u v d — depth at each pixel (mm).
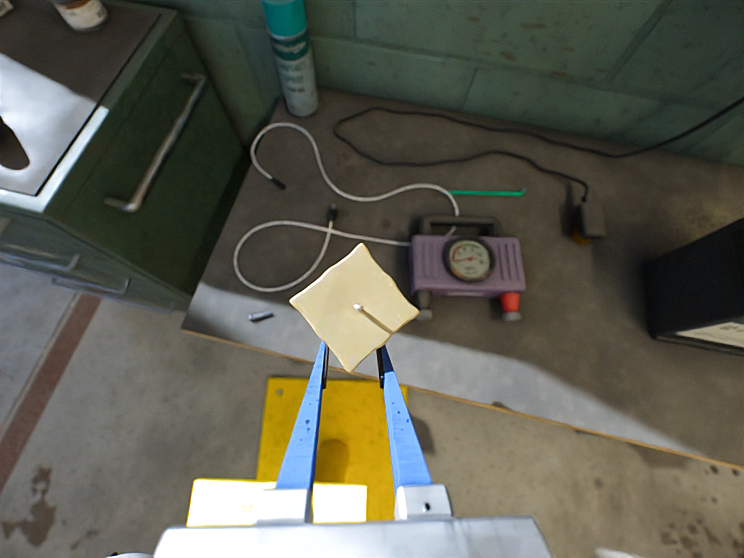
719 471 1143
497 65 560
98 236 527
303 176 599
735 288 388
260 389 1228
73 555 1047
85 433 1171
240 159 903
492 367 485
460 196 587
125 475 1127
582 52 508
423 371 482
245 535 92
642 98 550
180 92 630
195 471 1133
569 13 465
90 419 1187
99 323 1309
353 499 390
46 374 1239
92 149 481
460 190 591
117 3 581
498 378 480
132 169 562
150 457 1147
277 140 627
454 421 1195
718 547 1066
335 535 93
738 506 1107
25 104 494
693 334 457
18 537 1062
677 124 576
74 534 1067
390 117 649
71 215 475
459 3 486
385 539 92
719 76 492
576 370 484
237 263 539
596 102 575
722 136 577
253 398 1217
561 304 519
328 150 620
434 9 501
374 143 626
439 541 92
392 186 593
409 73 609
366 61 607
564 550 1063
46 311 1324
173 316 1321
